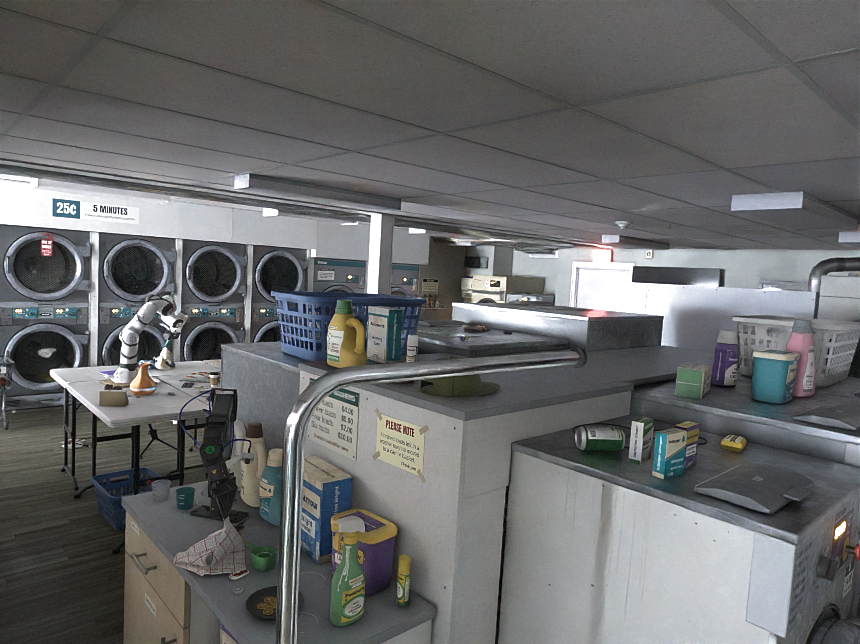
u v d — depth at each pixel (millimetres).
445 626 1573
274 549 1735
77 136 2777
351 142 2570
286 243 8383
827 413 1780
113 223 6860
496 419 1605
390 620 1494
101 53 1621
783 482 1359
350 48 1476
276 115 2174
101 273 6961
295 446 664
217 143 2756
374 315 2226
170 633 1814
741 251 7604
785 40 1288
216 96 1971
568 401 1823
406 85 1741
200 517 2031
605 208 4289
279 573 679
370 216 5741
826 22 1191
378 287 5639
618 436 1586
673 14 1195
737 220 4569
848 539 1439
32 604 2965
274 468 2027
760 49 1343
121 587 3163
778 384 2004
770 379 2018
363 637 1418
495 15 1246
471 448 1548
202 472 4955
